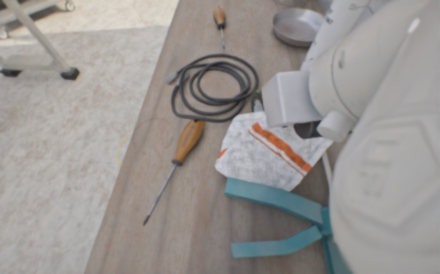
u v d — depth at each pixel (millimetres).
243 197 258
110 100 1448
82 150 1228
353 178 59
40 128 1316
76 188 1101
